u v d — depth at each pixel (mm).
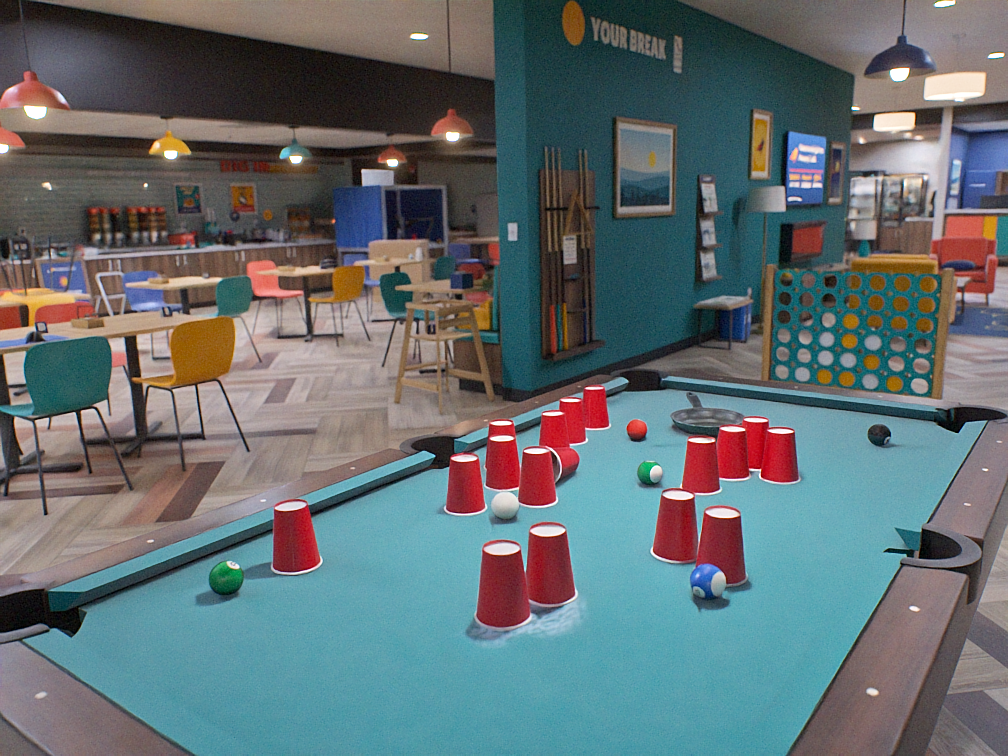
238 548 1530
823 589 1312
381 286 7094
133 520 3751
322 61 8621
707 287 8003
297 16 7077
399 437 4997
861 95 13629
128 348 4910
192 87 7471
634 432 2131
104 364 4000
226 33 7678
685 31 7031
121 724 945
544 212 5581
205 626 1244
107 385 4047
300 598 1326
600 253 6279
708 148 7672
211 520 1565
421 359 7542
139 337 9332
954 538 1391
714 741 950
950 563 1293
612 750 939
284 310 11518
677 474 1881
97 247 11278
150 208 11693
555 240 5681
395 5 6780
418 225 14631
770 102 8836
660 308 7218
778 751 872
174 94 7339
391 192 14658
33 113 4343
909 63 4666
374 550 1505
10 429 4051
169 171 12092
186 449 4858
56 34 6491
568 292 5937
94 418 5656
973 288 10174
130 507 3918
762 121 8675
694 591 1276
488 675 1095
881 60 4761
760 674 1082
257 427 5312
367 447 4805
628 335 6790
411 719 1005
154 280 7496
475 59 9371
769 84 8755
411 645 1175
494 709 1021
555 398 2476
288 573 1410
